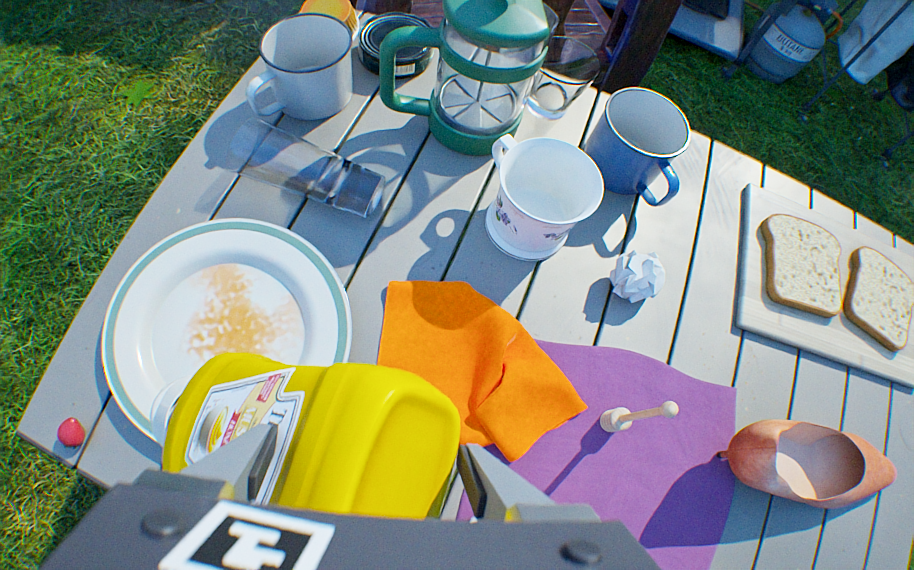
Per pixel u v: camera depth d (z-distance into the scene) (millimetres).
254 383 169
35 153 1205
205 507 73
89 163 1214
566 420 437
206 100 1319
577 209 457
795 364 485
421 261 474
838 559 415
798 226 519
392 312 452
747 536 417
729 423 453
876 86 1783
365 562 67
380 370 139
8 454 930
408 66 529
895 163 1621
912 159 1634
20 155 1198
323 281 438
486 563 71
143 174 1210
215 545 63
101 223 1158
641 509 416
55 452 369
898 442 468
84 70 1302
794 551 415
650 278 453
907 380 485
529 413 428
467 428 413
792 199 563
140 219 454
